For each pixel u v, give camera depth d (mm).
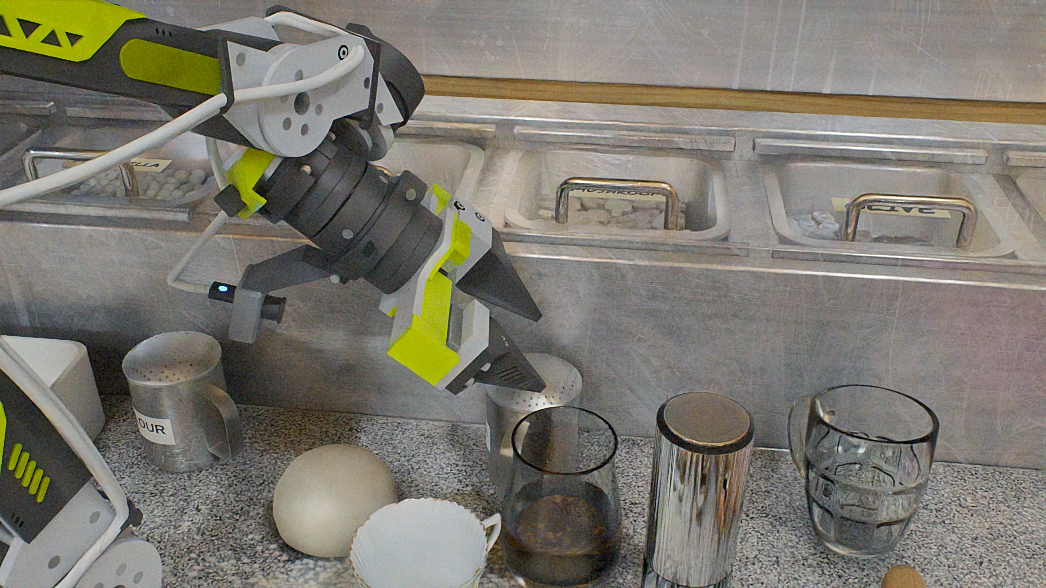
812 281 695
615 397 768
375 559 615
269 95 458
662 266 704
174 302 773
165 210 737
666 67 897
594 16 881
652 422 777
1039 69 858
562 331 743
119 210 740
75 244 756
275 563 668
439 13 897
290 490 659
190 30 420
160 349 724
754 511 714
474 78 931
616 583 654
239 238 736
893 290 691
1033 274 676
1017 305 685
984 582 657
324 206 543
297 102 501
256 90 452
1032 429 736
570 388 694
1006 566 669
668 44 886
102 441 777
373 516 612
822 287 697
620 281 714
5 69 351
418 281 551
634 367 752
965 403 732
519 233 709
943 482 741
